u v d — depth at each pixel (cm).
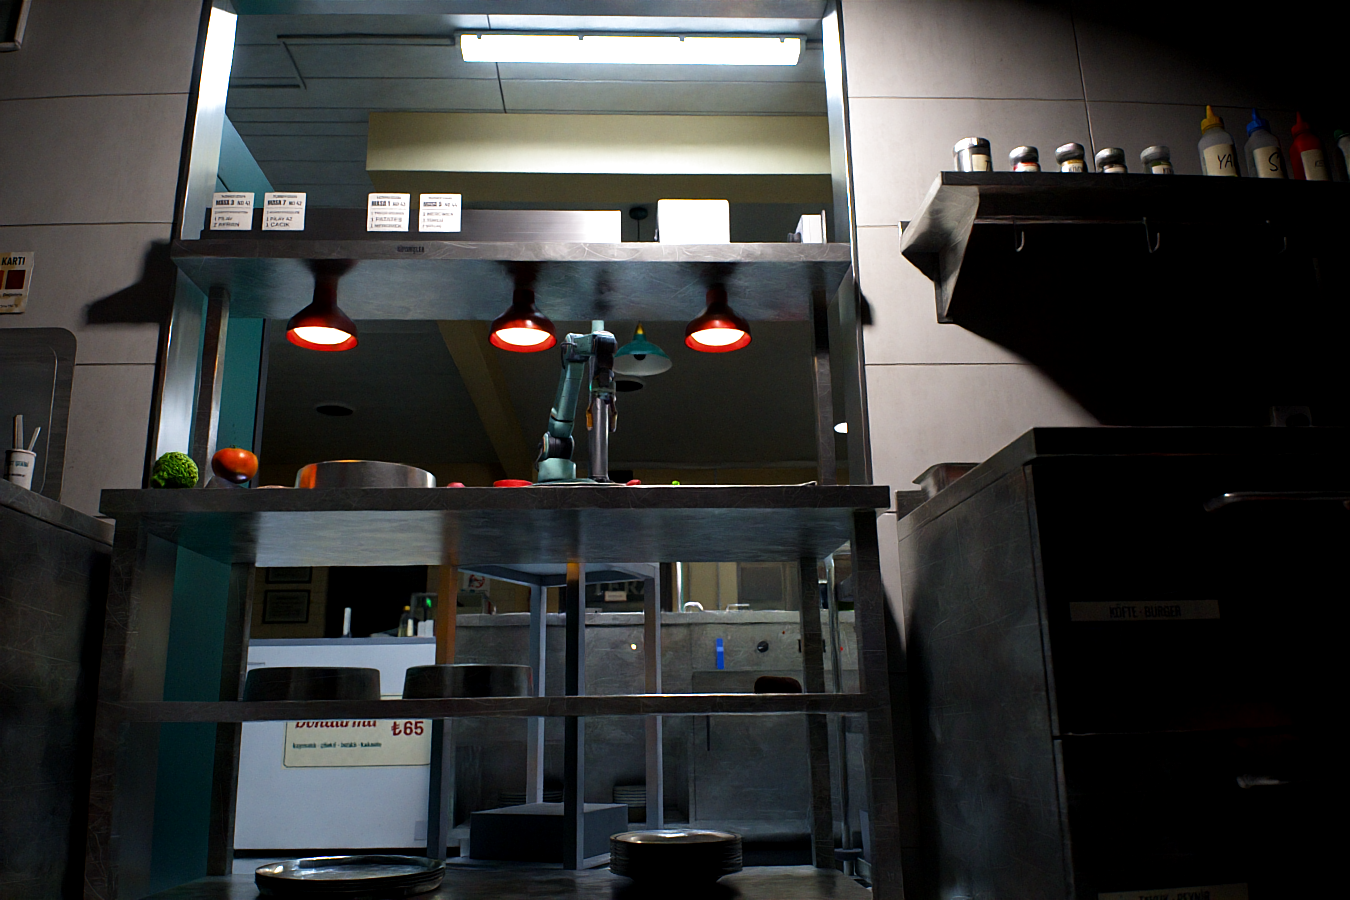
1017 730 135.6
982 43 221.9
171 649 216.1
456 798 362.6
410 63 380.3
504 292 209.9
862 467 198.4
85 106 210.7
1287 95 222.1
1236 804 121.7
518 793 366.7
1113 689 124.8
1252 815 121.5
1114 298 207.9
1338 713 124.9
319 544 197.2
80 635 173.3
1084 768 122.3
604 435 267.4
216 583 240.9
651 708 162.8
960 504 157.3
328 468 177.2
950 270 201.1
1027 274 208.4
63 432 181.3
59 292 200.2
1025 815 132.8
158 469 168.7
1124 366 204.1
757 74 389.4
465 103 405.0
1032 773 130.7
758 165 409.8
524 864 225.1
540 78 390.1
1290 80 223.2
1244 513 131.0
